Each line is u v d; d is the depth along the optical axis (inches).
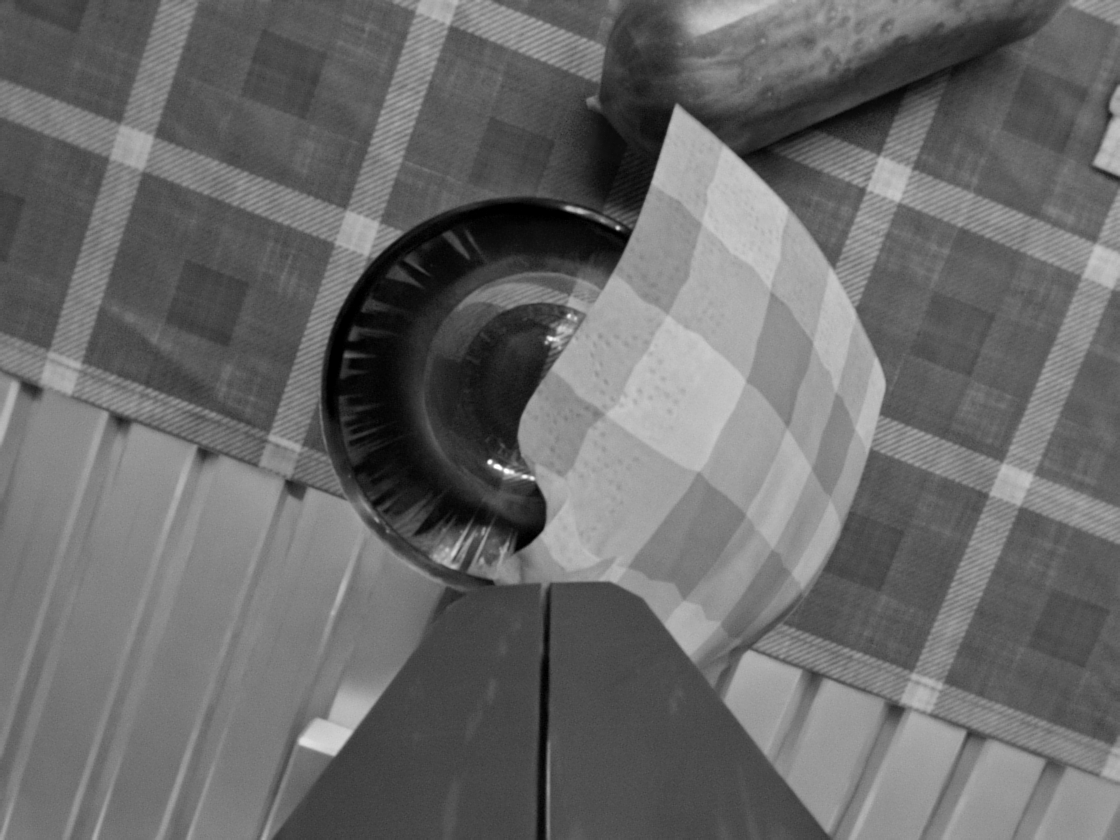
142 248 9.91
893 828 10.73
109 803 10.64
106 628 10.41
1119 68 9.75
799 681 11.01
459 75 9.73
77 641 10.43
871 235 9.94
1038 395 10.14
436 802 3.64
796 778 10.65
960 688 10.50
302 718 10.83
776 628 10.41
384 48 9.70
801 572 8.16
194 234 9.90
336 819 3.58
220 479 10.23
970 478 10.23
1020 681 10.50
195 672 10.47
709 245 6.02
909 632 10.42
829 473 7.86
